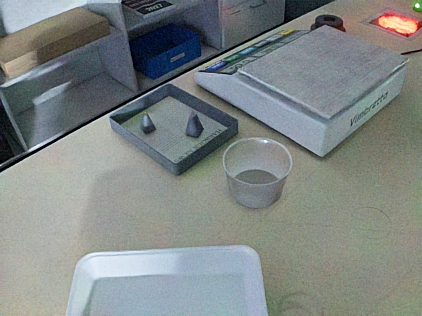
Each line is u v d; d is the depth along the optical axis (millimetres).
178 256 486
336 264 499
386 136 676
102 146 692
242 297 469
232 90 722
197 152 631
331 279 484
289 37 834
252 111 709
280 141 679
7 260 524
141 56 2298
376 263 496
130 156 669
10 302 476
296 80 655
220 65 765
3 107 1759
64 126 2061
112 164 657
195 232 549
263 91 666
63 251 533
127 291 481
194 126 679
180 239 541
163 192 606
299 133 642
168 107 761
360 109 647
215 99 779
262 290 441
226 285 482
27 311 467
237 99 724
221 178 622
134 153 674
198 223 560
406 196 575
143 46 2517
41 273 508
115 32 1983
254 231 545
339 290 472
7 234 557
